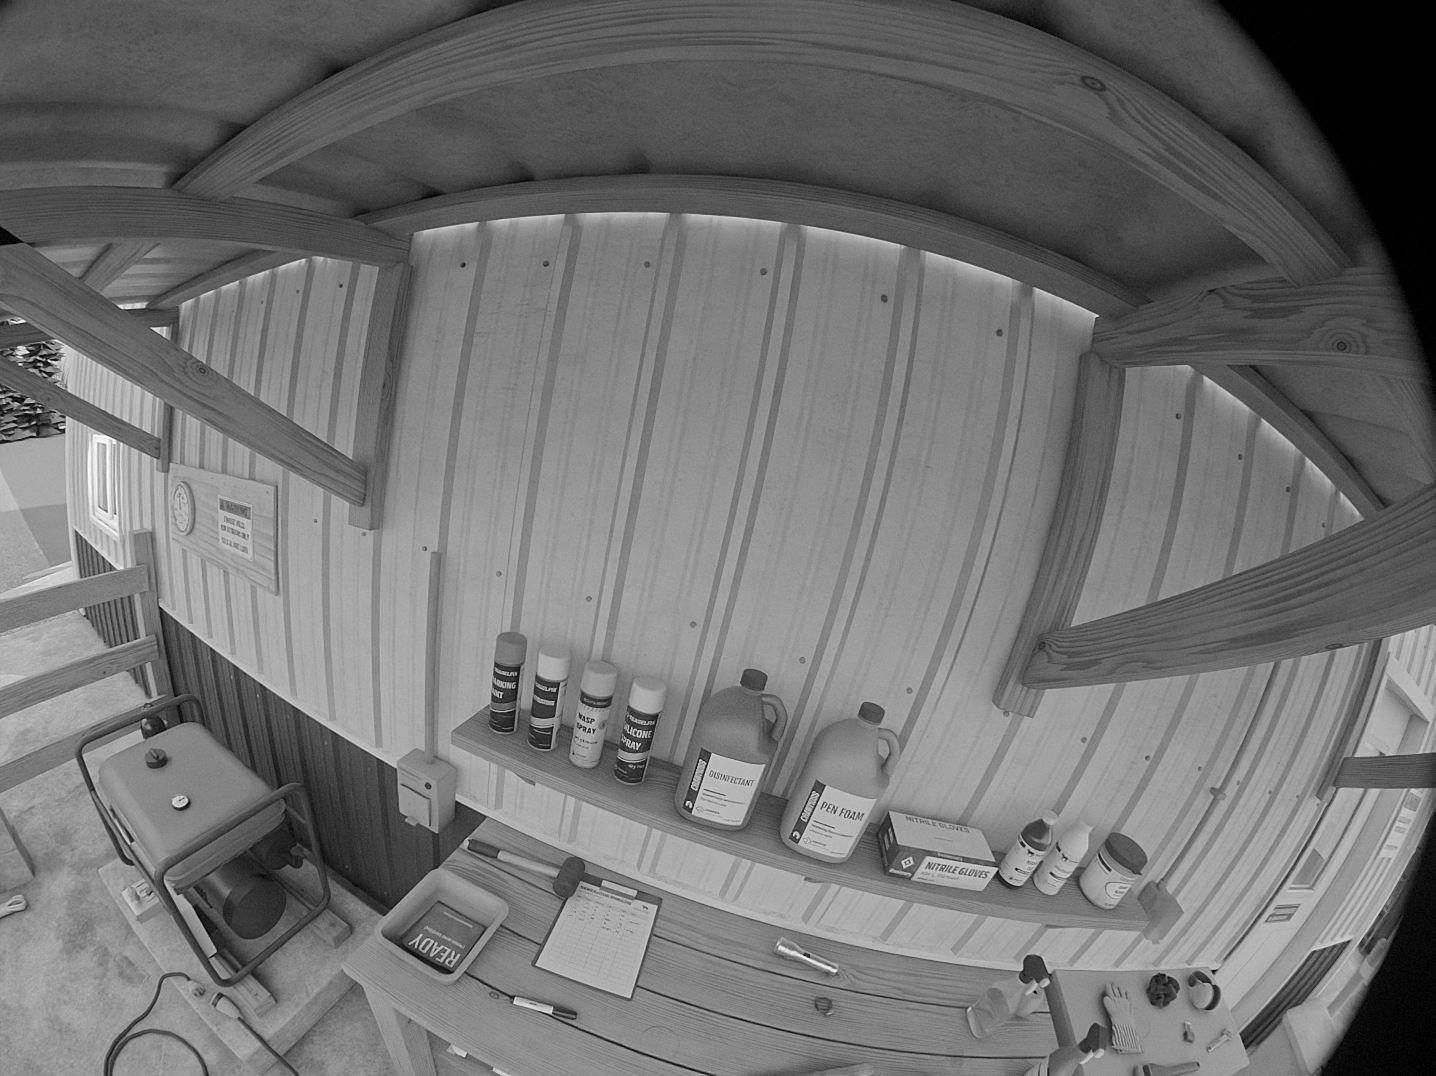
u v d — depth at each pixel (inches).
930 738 33.22
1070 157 8.68
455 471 43.09
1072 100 5.12
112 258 23.66
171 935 42.29
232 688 70.25
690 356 33.49
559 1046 27.31
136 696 95.24
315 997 44.63
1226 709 20.65
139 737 82.73
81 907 40.78
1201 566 20.84
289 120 13.34
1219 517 19.16
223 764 49.23
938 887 27.95
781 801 37.30
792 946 36.89
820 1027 29.68
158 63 5.93
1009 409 25.47
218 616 66.94
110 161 10.95
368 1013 49.32
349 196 27.75
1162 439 20.71
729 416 33.72
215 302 52.13
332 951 51.65
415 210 30.65
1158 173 5.09
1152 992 21.12
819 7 6.54
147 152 12.11
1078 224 12.95
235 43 7.32
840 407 30.72
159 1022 33.04
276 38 8.12
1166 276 11.33
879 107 11.91
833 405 30.87
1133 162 5.58
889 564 31.93
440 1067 44.66
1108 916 21.85
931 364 27.50
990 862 27.04
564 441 38.58
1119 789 26.69
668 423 35.43
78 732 59.28
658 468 36.53
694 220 30.61
